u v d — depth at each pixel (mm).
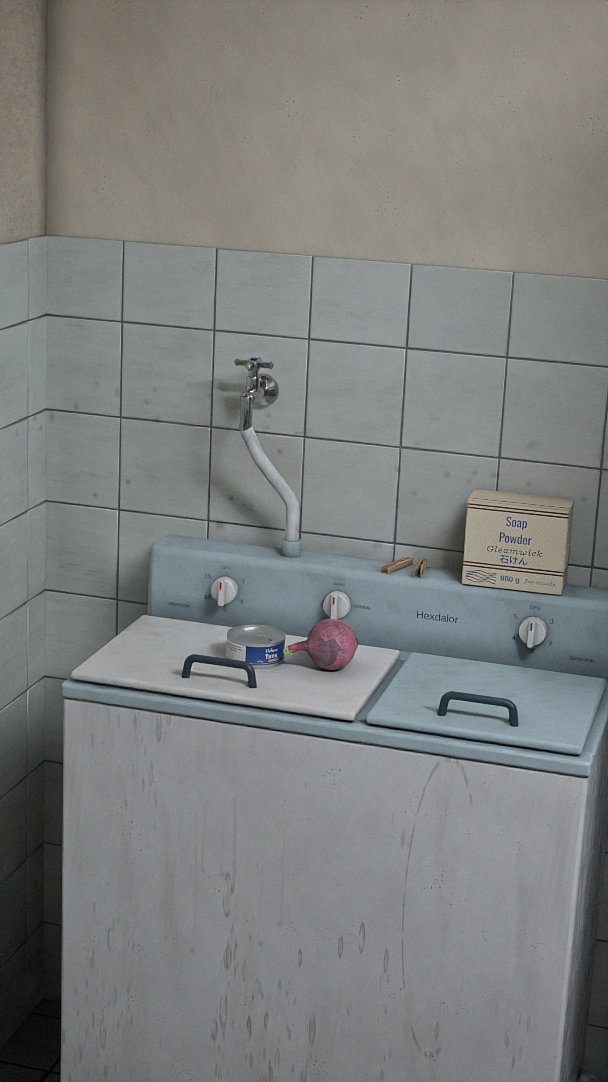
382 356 2661
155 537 2843
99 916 2553
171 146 2676
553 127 2510
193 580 2739
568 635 2591
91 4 2655
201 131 2657
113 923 2549
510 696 2456
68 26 2674
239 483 2779
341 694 2434
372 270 2633
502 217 2562
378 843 2397
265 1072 2540
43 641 2943
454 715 2377
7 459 2722
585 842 2372
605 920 2791
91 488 2853
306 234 2651
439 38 2524
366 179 2604
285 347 2701
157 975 2551
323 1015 2489
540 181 2534
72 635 2931
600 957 2809
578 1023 2636
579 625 2582
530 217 2551
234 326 2715
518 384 2614
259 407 2737
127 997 2575
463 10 2505
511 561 2593
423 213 2593
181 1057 2575
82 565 2893
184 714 2429
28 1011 3073
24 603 2854
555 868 2333
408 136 2571
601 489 2618
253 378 2657
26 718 2912
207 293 2714
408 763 2355
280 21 2582
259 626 2586
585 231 2534
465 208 2574
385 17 2538
